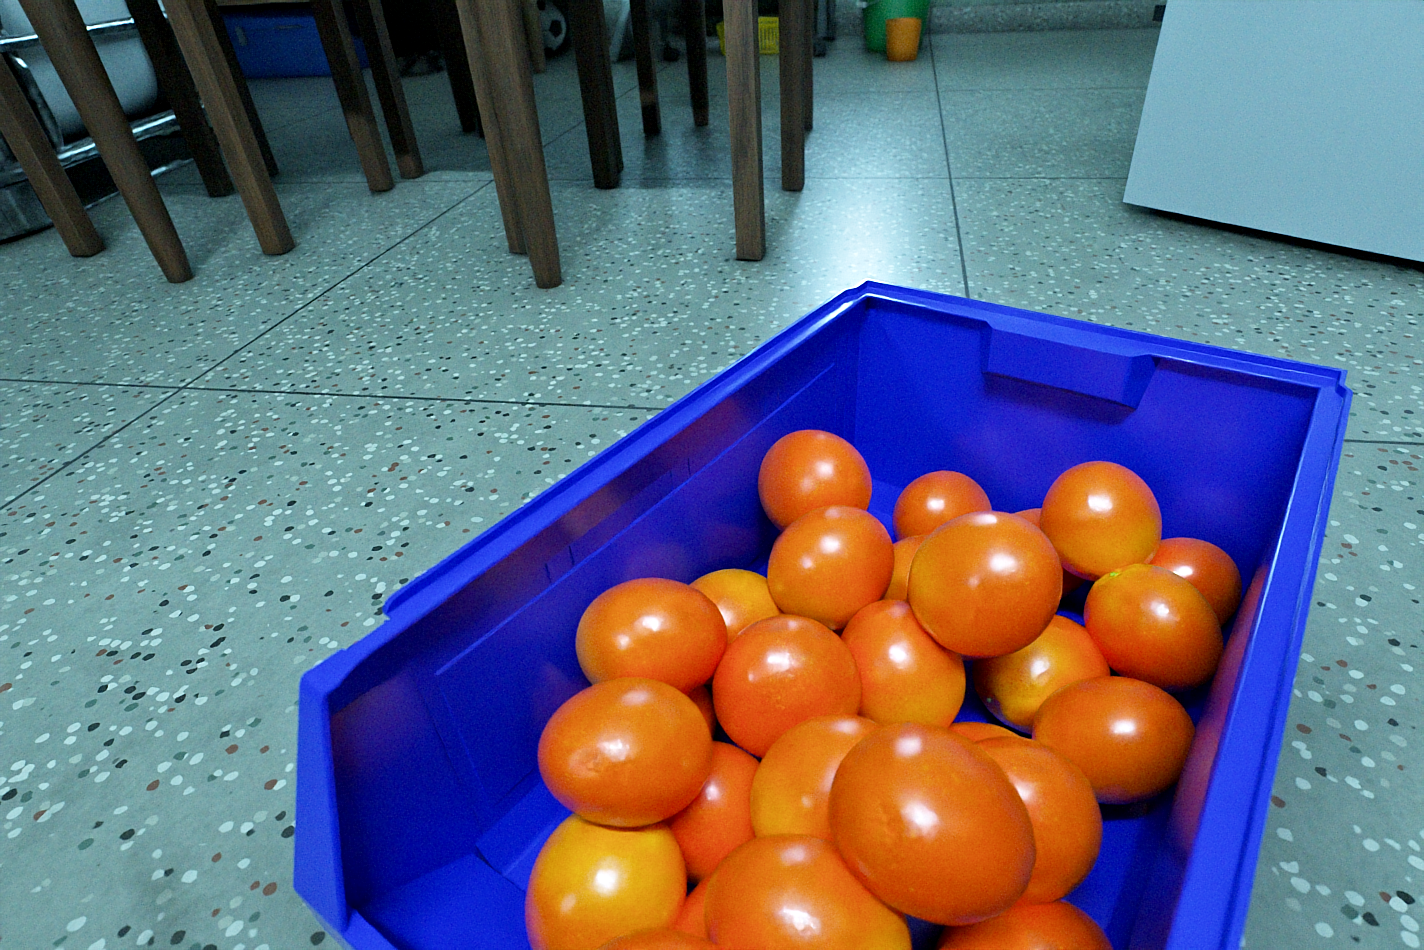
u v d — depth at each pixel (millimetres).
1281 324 959
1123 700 411
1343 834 443
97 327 1143
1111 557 501
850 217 1368
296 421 887
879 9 2825
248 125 1269
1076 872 336
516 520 393
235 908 440
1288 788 467
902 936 298
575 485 419
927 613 414
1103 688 422
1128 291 1060
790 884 292
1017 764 343
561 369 956
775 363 524
